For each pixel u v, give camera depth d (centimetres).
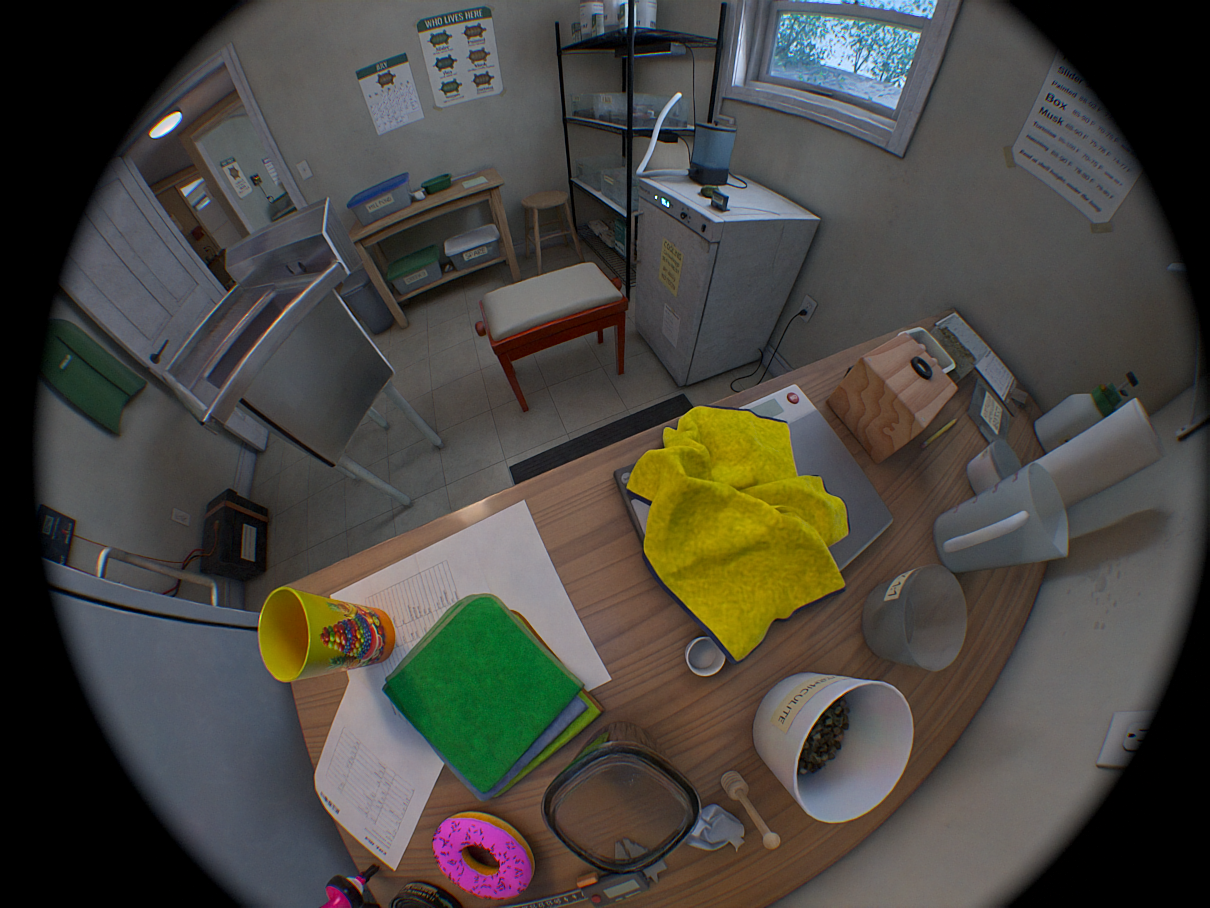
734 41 63.3
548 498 34.1
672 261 107.1
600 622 28.2
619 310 117.0
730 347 138.5
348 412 76.0
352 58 54.7
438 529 32.1
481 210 174.5
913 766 17.5
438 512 122.1
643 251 122.9
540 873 14.8
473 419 144.1
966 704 19.6
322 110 68.5
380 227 119.3
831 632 26.8
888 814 15.1
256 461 132.0
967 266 51.3
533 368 158.8
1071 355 31.3
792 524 25.7
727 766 21.0
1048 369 38.9
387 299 157.7
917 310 73.4
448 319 182.0
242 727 14.6
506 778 19.2
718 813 18.5
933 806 12.8
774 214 84.3
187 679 10.8
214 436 100.4
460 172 145.3
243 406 43.3
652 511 29.4
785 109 70.9
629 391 151.3
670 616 28.4
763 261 98.3
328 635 17.0
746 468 32.1
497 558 30.8
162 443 62.0
